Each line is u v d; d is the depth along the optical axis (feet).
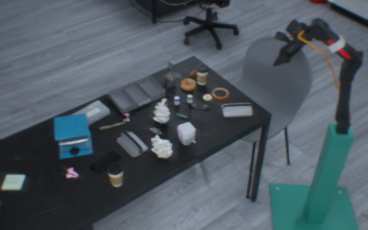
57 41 13.892
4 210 6.443
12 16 14.904
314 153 10.530
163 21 14.776
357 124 11.240
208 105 8.073
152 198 9.577
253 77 9.633
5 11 15.122
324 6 15.417
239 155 10.475
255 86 9.657
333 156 7.788
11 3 15.504
